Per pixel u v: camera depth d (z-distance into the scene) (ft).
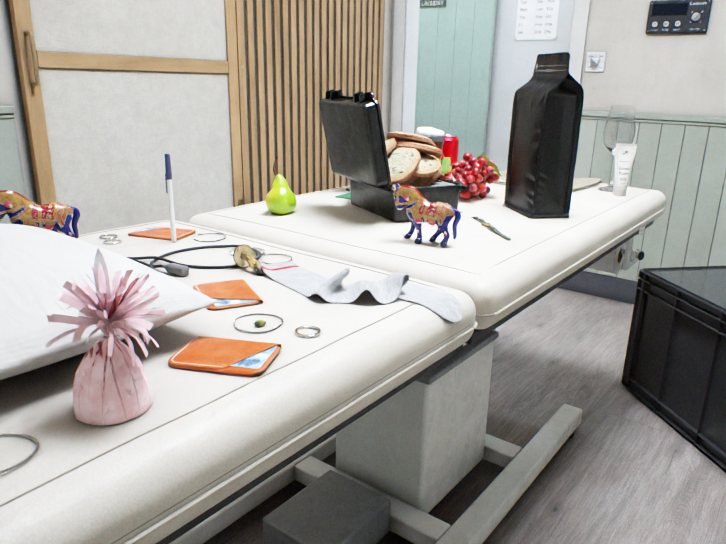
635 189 5.726
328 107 4.098
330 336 2.245
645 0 8.566
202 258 3.143
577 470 5.425
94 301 1.593
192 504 1.600
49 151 6.523
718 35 8.150
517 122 4.417
